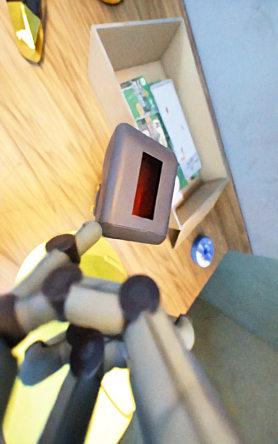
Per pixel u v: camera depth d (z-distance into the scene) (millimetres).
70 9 248
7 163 214
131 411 178
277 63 229
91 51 218
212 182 404
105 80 228
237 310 746
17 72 216
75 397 53
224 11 244
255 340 718
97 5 270
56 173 246
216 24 259
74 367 60
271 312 555
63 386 57
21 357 133
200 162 404
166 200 134
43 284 53
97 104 277
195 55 302
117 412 137
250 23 229
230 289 695
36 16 198
